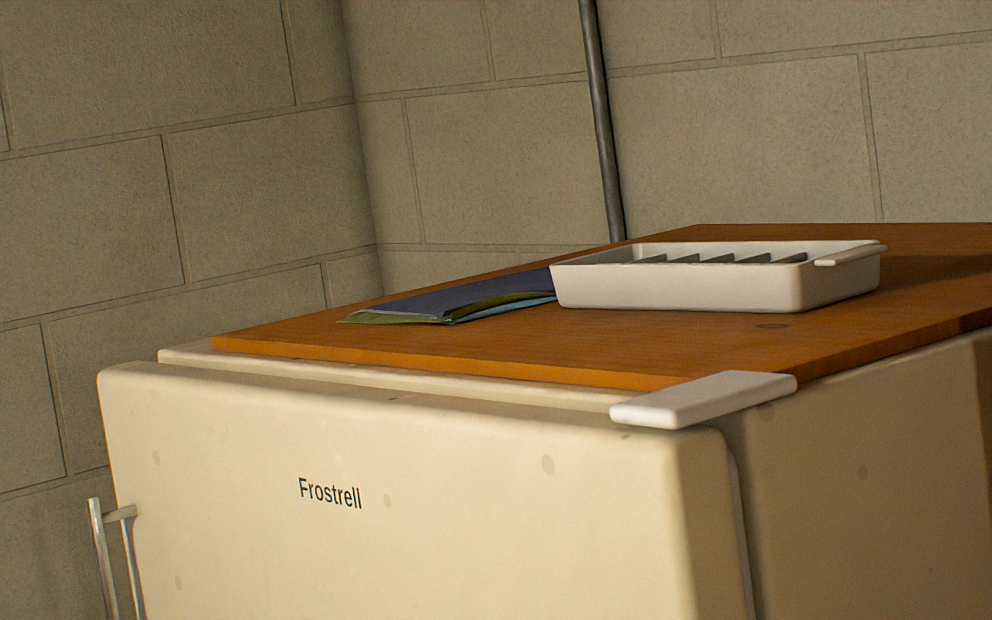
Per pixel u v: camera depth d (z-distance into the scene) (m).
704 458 1.141
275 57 2.622
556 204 2.390
